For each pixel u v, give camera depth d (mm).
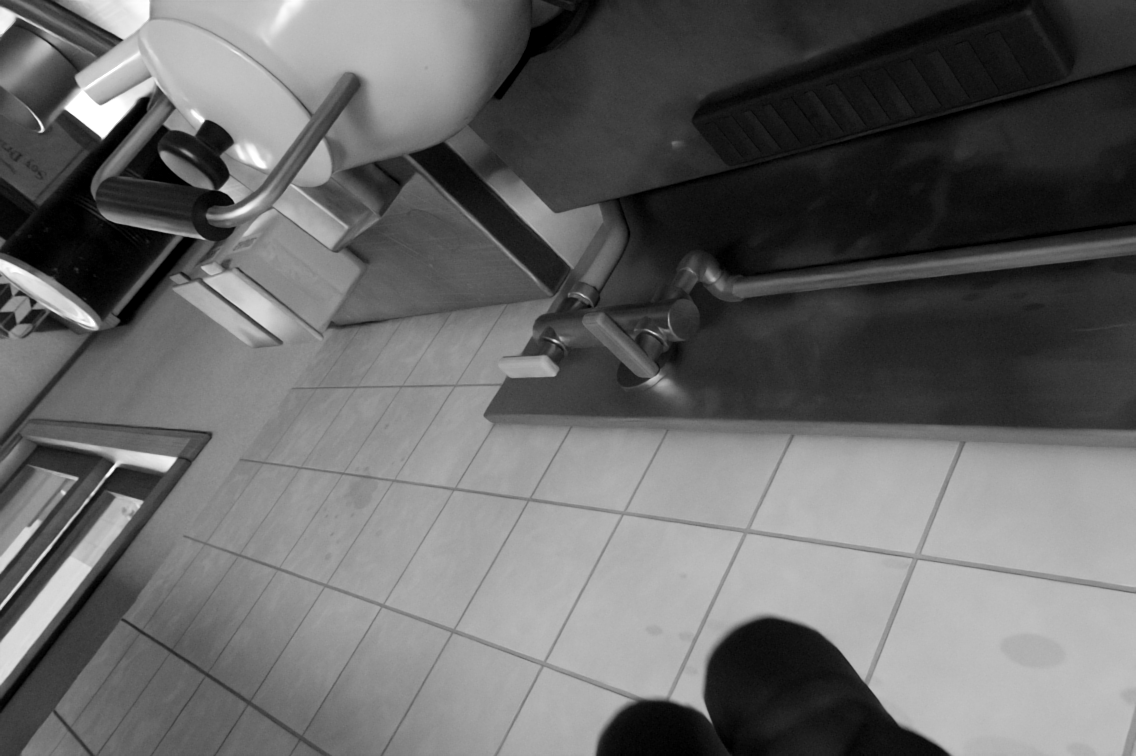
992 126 613
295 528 963
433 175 826
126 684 996
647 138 664
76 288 891
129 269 927
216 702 846
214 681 873
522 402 790
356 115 492
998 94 488
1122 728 369
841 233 646
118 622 1143
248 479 1134
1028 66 468
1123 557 407
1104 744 370
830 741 85
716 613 530
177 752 837
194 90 481
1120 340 456
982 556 447
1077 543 422
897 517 490
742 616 516
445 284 986
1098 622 397
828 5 507
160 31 472
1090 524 424
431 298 1033
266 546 982
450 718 624
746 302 668
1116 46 455
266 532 1004
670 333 616
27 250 882
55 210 900
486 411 821
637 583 586
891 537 485
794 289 620
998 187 574
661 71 604
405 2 468
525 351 842
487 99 550
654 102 631
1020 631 415
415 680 674
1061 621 407
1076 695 386
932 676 427
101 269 904
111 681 1026
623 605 582
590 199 760
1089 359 460
